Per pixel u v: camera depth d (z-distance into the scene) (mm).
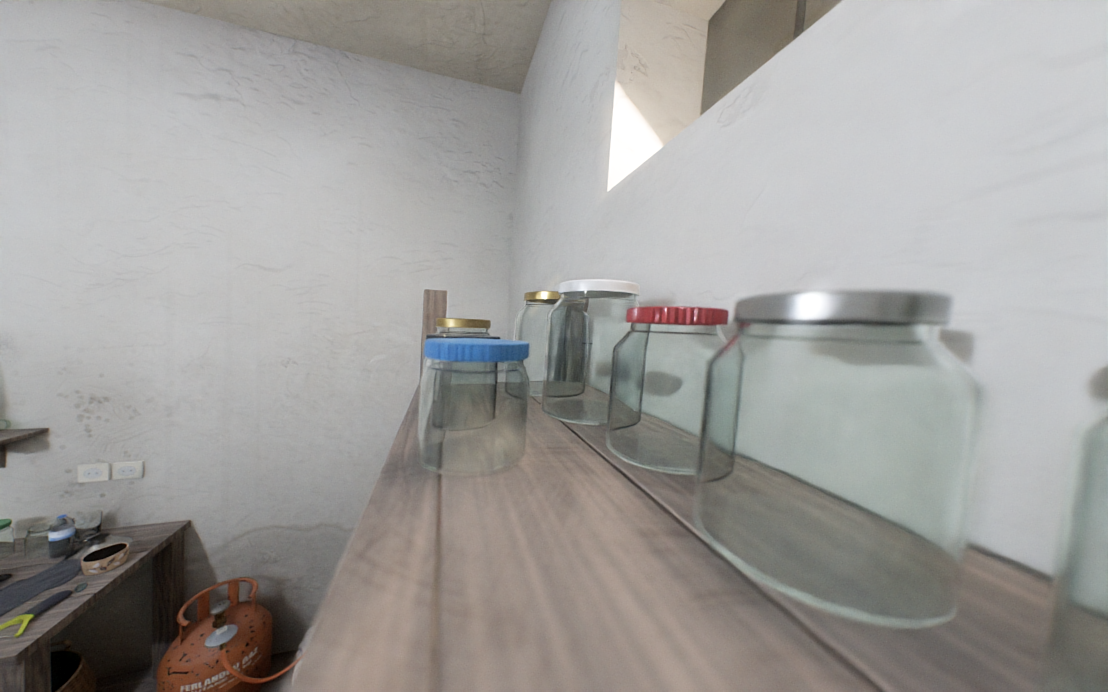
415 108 1429
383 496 201
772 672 105
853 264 246
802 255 282
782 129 305
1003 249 180
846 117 255
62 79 1114
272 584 1402
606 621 121
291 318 1353
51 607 895
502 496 206
